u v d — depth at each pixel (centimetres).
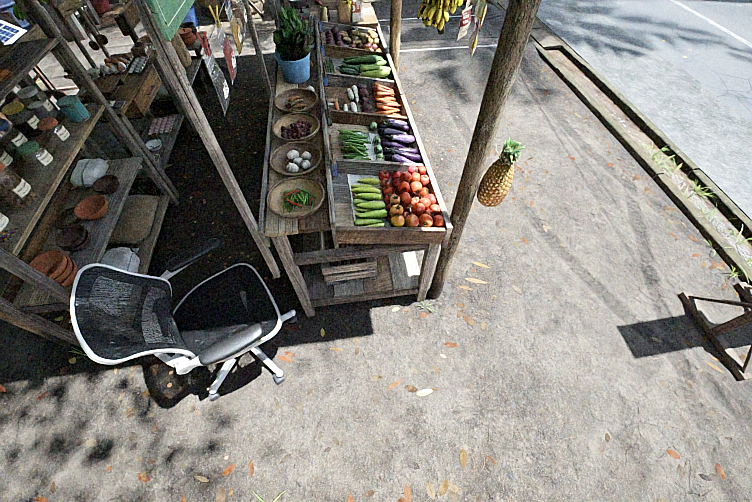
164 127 285.6
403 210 155.9
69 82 388.7
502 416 173.7
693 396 177.1
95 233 182.2
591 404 176.3
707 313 206.2
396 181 165.3
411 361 191.3
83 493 153.5
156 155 257.8
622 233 244.9
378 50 257.8
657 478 155.6
